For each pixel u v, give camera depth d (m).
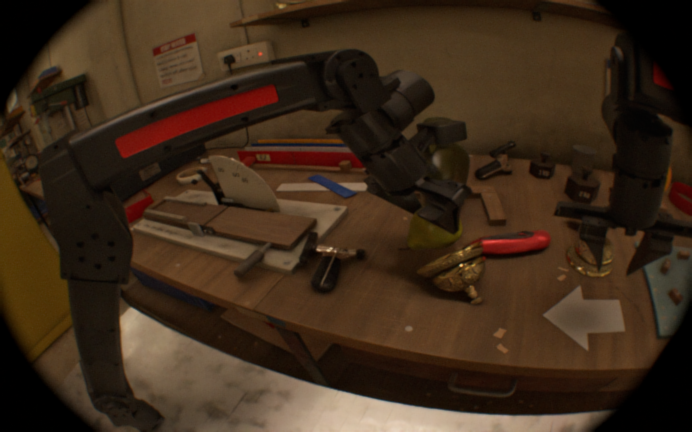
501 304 0.383
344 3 0.544
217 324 1.063
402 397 0.737
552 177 0.679
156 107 0.173
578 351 0.279
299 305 0.436
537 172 0.671
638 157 0.161
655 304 0.279
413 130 0.893
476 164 0.783
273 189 0.783
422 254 0.503
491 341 0.333
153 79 1.134
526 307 0.368
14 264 0.952
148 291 1.250
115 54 1.017
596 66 0.524
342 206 0.638
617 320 0.296
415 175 0.337
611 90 0.163
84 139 0.148
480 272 0.380
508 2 0.446
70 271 0.172
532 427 0.236
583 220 0.241
